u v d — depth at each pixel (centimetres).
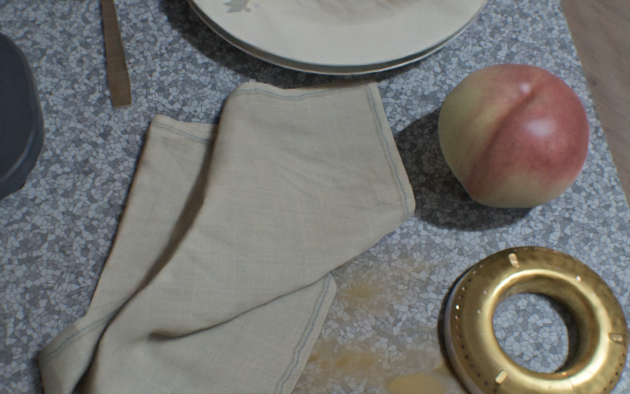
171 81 53.3
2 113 49.4
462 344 44.7
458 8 52.9
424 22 52.5
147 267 47.4
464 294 45.8
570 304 46.6
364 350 45.9
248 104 50.9
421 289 47.7
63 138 51.3
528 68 46.0
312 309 46.8
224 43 54.7
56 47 54.2
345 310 47.0
